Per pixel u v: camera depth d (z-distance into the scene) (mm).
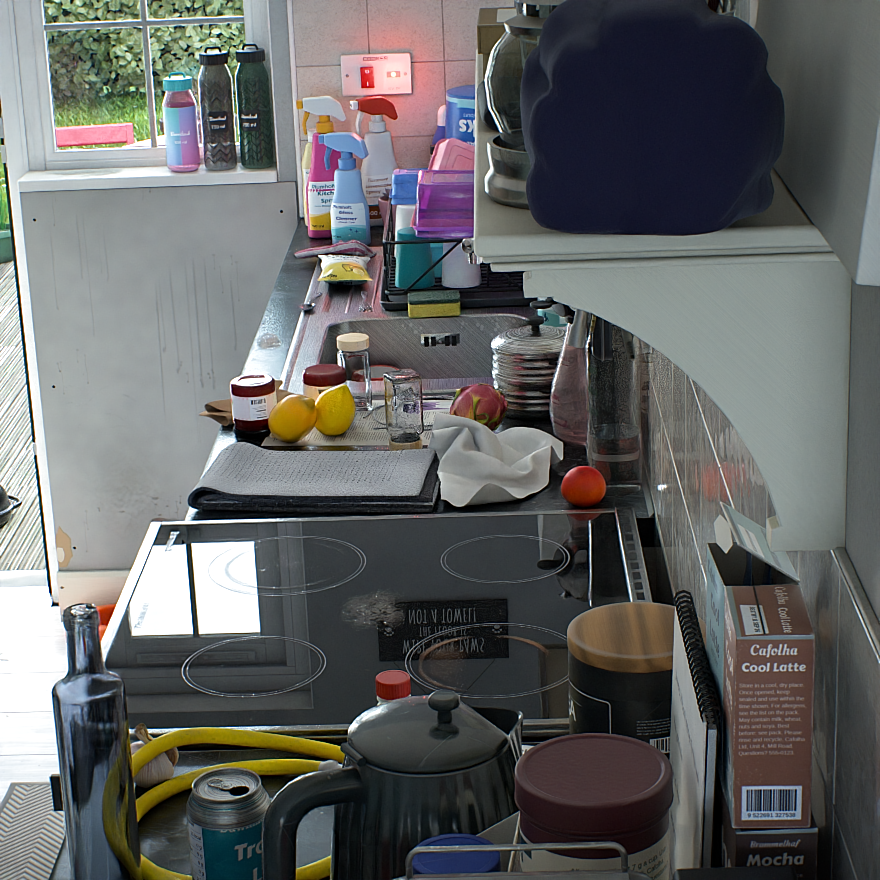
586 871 1180
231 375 4467
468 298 3653
